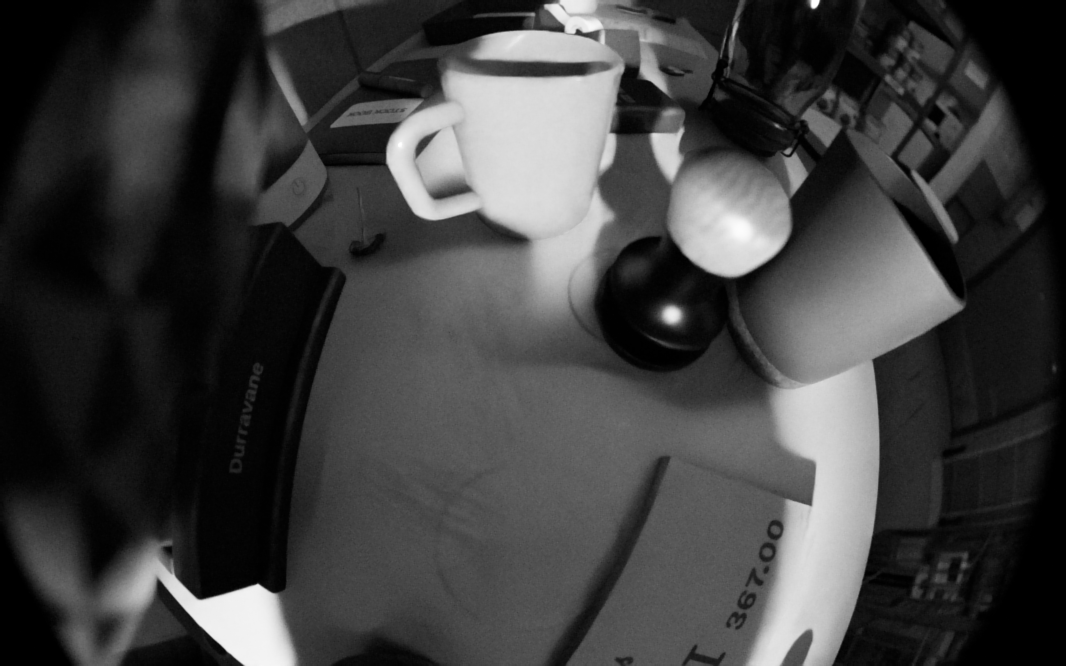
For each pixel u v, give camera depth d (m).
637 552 0.106
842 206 0.061
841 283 0.071
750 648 0.076
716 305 0.118
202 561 0.064
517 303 0.159
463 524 0.122
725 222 0.066
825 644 0.067
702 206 0.069
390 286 0.166
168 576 0.090
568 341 0.151
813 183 0.076
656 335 0.117
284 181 0.157
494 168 0.125
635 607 0.096
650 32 0.365
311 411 0.142
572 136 0.107
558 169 0.123
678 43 0.347
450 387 0.145
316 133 0.222
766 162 0.210
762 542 0.100
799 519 0.101
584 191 0.146
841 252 0.067
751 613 0.086
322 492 0.126
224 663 0.187
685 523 0.108
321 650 0.091
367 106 0.231
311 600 0.104
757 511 0.106
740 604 0.089
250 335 0.108
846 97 0.444
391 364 0.150
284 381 0.133
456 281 0.166
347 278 0.170
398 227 0.182
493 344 0.152
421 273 0.168
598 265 0.166
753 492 0.110
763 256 0.069
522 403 0.141
